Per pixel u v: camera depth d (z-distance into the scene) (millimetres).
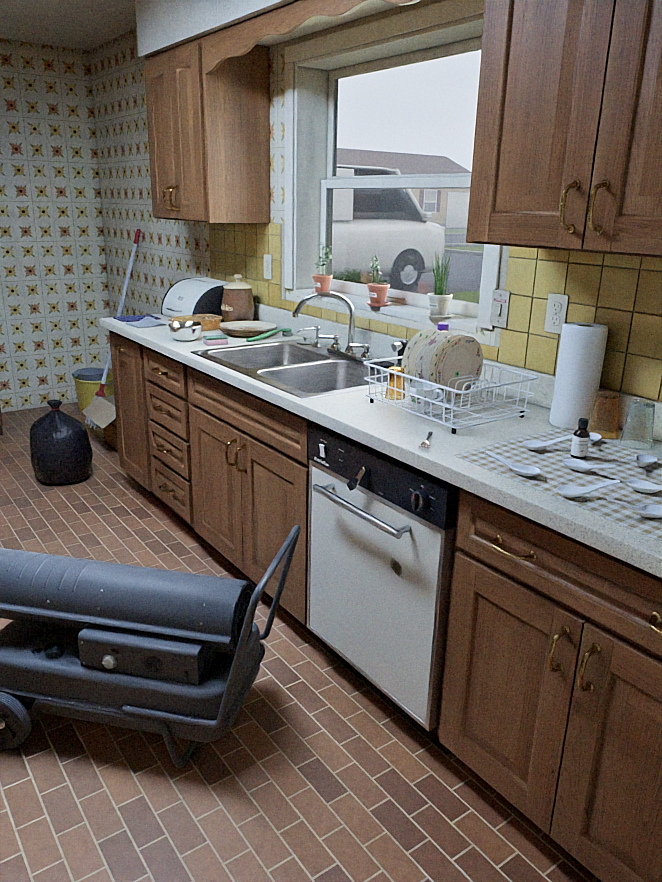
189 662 1839
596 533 1330
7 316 4889
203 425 2803
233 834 1731
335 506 2100
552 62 1570
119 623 1911
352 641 2153
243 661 1986
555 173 1617
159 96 3224
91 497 3653
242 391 2491
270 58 3022
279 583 2118
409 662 1932
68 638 2048
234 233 3523
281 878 1621
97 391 4668
